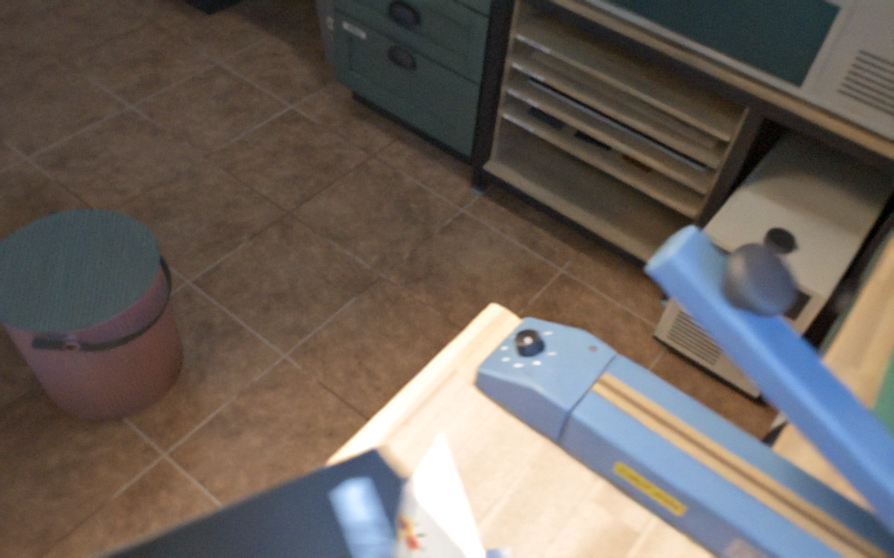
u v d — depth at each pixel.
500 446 0.638
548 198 2.020
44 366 1.449
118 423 1.603
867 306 0.852
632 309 1.945
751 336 0.469
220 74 2.428
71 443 1.564
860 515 0.563
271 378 1.710
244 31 2.598
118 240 1.493
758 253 0.455
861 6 1.275
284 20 2.666
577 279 1.996
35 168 2.074
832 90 1.384
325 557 0.112
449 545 0.427
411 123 2.191
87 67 2.387
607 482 0.625
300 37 2.607
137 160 2.132
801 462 0.713
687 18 1.475
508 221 2.113
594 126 1.811
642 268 1.934
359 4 2.043
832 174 1.719
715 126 1.602
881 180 1.722
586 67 1.702
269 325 1.805
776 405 0.486
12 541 1.425
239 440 1.604
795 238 1.568
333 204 2.091
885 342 0.820
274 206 2.065
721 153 1.666
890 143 1.388
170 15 2.620
